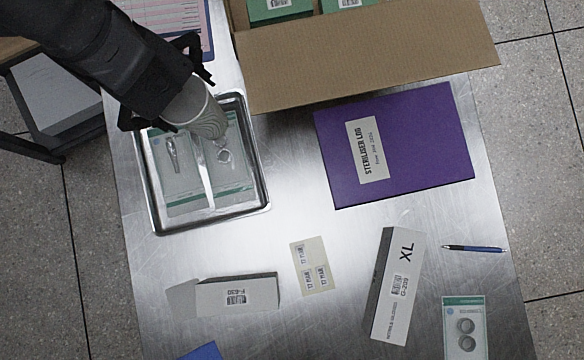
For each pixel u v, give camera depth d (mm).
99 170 2063
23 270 2018
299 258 1132
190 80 796
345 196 1133
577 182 2059
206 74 775
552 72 2110
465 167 1141
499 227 1143
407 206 1148
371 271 1132
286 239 1139
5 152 2070
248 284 981
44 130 1840
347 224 1143
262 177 1120
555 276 2018
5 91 2098
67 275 2016
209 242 1138
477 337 1115
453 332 1116
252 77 962
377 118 1153
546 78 2107
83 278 2015
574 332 1994
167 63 688
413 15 988
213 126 819
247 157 1159
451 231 1142
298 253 1134
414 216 1145
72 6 544
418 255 1015
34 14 521
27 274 2016
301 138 1165
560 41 2124
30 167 2064
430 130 1150
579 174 2063
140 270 1132
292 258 1133
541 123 2086
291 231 1141
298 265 1131
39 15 524
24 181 2057
